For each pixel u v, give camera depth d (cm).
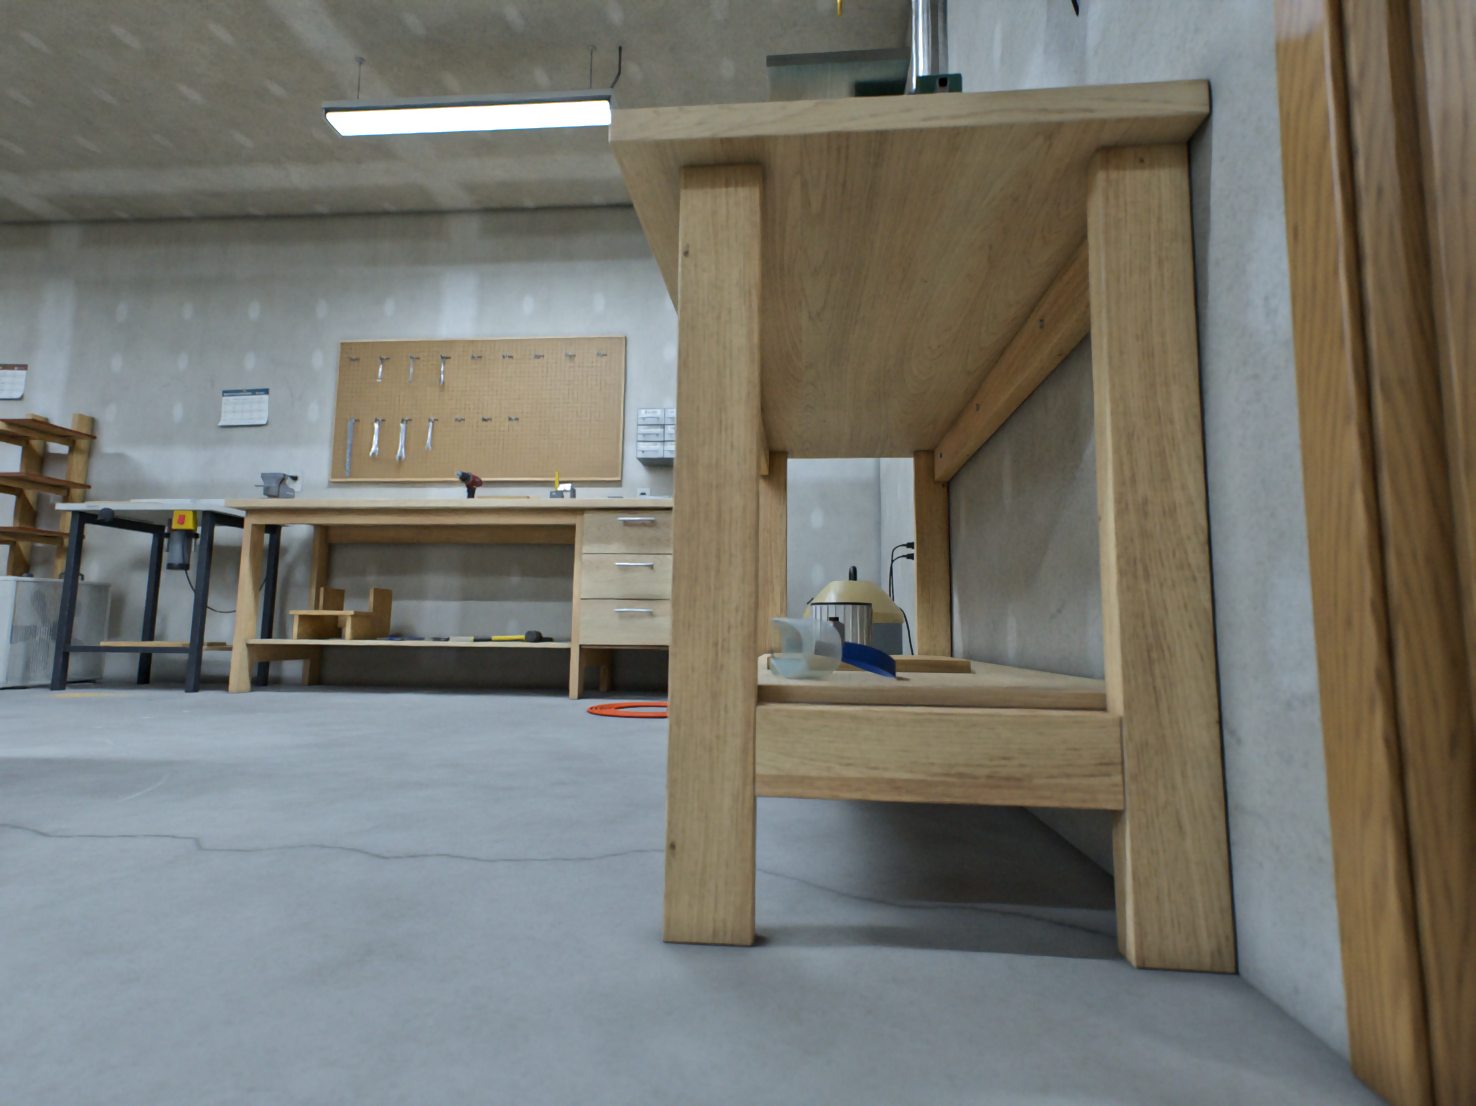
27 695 322.6
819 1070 51.4
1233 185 68.7
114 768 158.2
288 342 423.6
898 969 66.9
